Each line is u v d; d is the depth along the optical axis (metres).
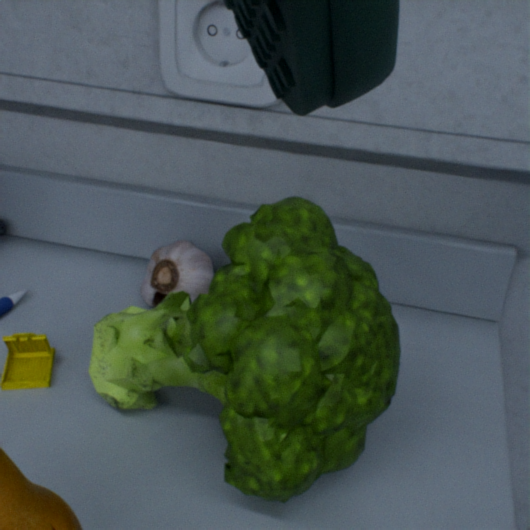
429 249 0.537
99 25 0.476
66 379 0.461
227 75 0.457
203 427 0.428
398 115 0.454
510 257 0.524
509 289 0.555
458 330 0.538
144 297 0.526
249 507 0.377
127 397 0.421
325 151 0.541
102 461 0.400
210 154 0.565
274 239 0.341
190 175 0.578
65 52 0.490
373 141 0.465
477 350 0.517
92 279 0.572
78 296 0.548
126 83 0.489
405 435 0.433
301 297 0.328
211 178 0.575
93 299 0.546
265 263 0.341
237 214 0.563
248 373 0.322
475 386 0.480
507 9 0.413
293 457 0.336
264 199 0.571
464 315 0.554
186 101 0.484
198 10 0.445
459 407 0.460
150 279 0.518
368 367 0.348
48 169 0.608
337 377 0.339
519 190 0.519
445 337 0.529
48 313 0.526
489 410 0.459
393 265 0.550
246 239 0.344
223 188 0.576
